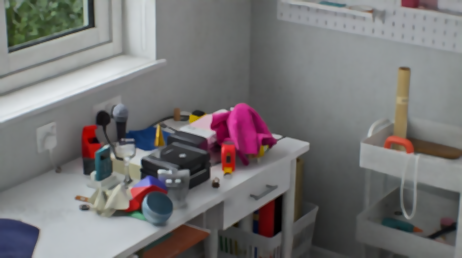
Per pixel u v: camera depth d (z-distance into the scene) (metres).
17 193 3.085
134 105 3.566
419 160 3.374
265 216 3.859
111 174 3.168
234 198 3.196
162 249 3.060
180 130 3.387
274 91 4.107
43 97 3.215
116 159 3.230
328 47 3.902
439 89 3.681
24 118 3.086
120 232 2.849
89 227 2.876
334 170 4.046
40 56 3.359
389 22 3.697
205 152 3.153
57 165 3.297
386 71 3.786
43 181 3.172
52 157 3.269
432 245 3.437
